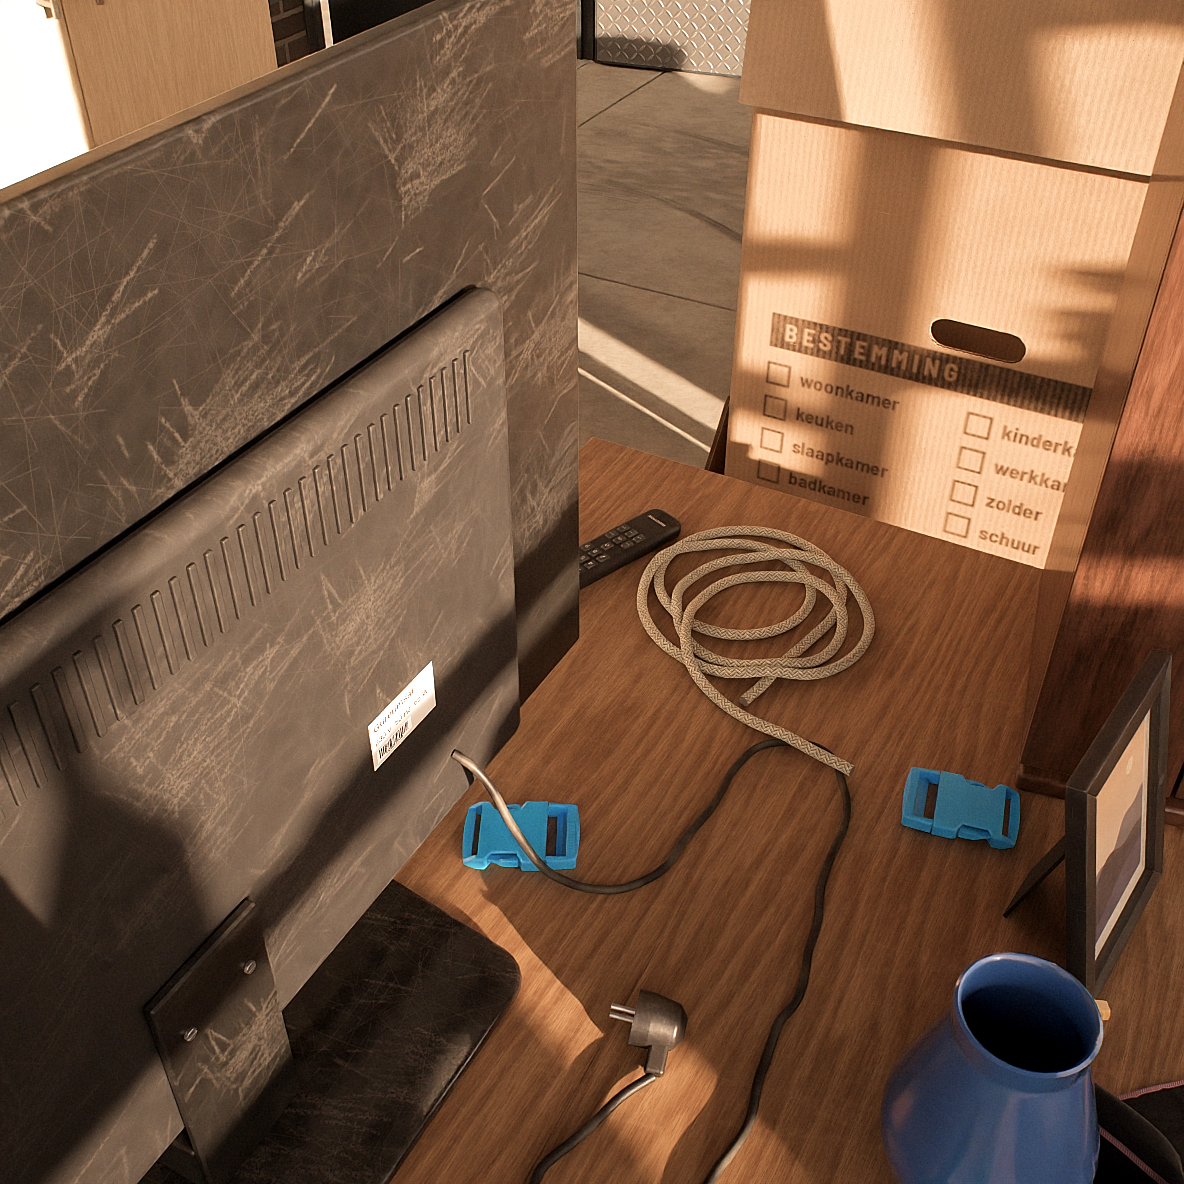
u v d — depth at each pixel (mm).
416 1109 873
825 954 985
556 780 1121
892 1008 949
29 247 528
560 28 831
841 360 1586
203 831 709
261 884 777
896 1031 935
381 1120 867
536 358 936
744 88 1410
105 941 664
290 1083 867
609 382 3135
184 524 627
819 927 997
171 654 637
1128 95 1241
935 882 1037
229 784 717
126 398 599
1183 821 1074
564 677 1221
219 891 740
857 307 1538
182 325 616
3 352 532
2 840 578
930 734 1164
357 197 702
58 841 610
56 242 539
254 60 2615
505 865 1043
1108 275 1377
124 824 649
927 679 1220
